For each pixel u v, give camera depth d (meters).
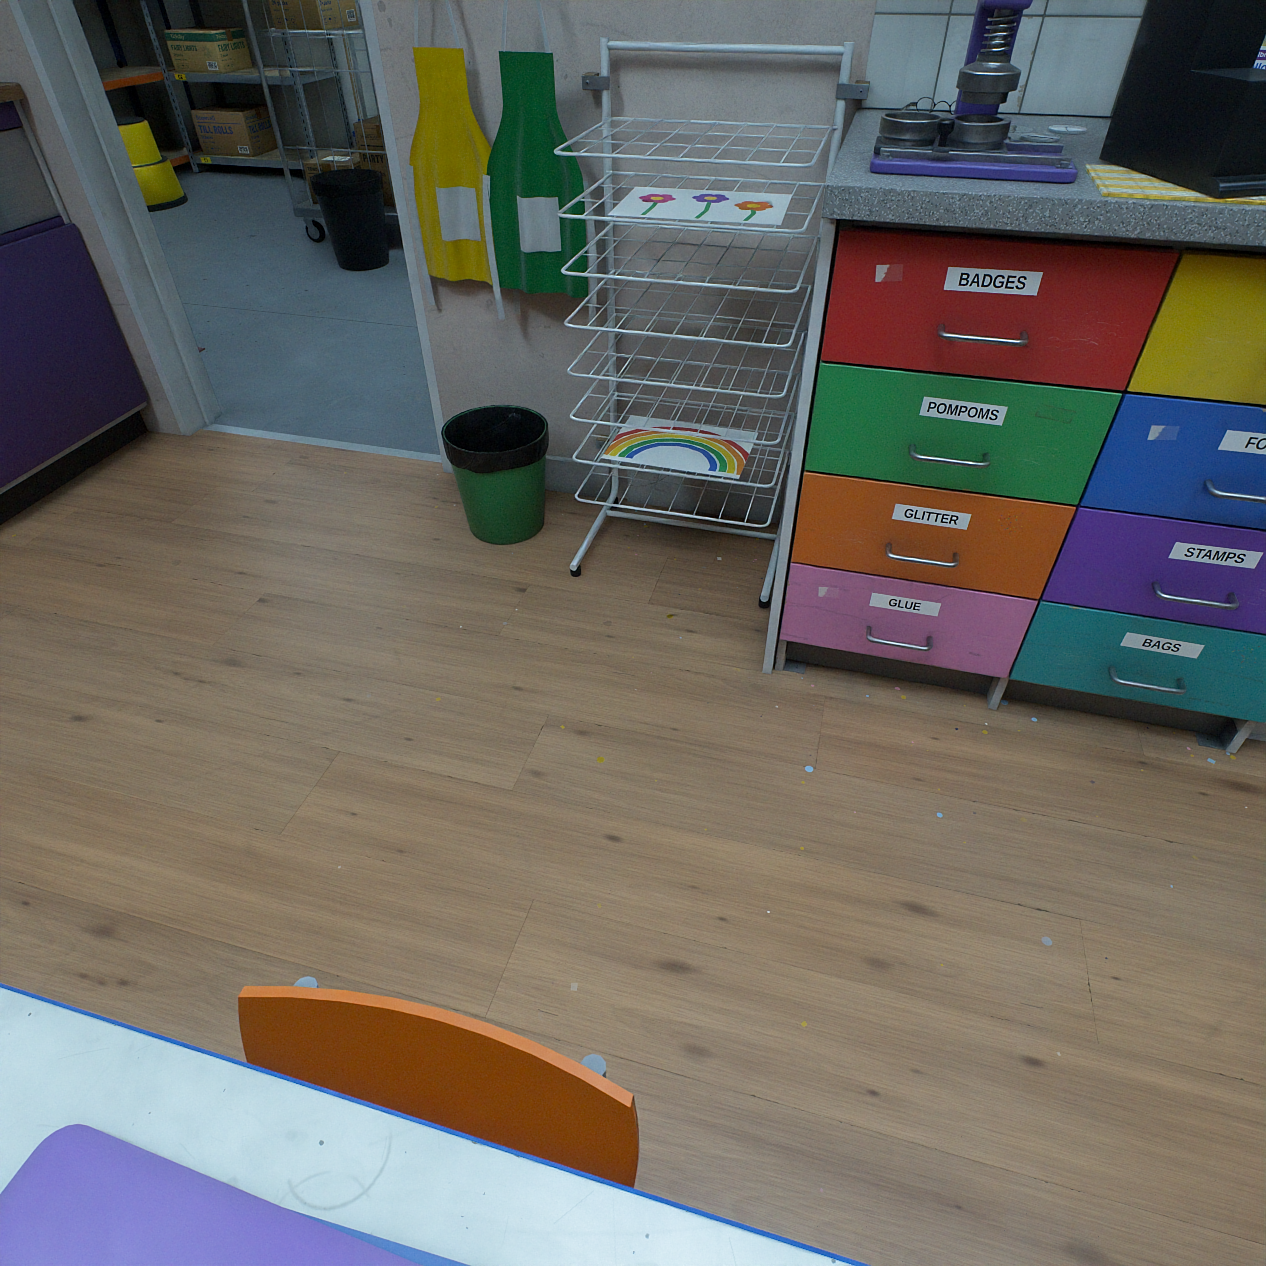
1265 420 1.120
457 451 1.852
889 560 1.420
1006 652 1.475
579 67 1.586
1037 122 1.382
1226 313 1.053
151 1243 0.451
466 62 1.634
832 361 1.240
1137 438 1.181
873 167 1.093
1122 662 1.423
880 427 1.273
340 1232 0.454
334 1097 0.515
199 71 4.859
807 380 1.263
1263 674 1.365
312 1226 0.456
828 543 1.431
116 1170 0.477
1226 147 0.950
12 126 1.932
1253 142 0.952
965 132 1.066
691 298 1.810
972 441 1.248
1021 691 1.595
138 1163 0.480
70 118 1.955
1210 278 1.034
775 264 1.718
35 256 2.019
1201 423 1.145
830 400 1.268
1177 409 1.142
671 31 1.510
